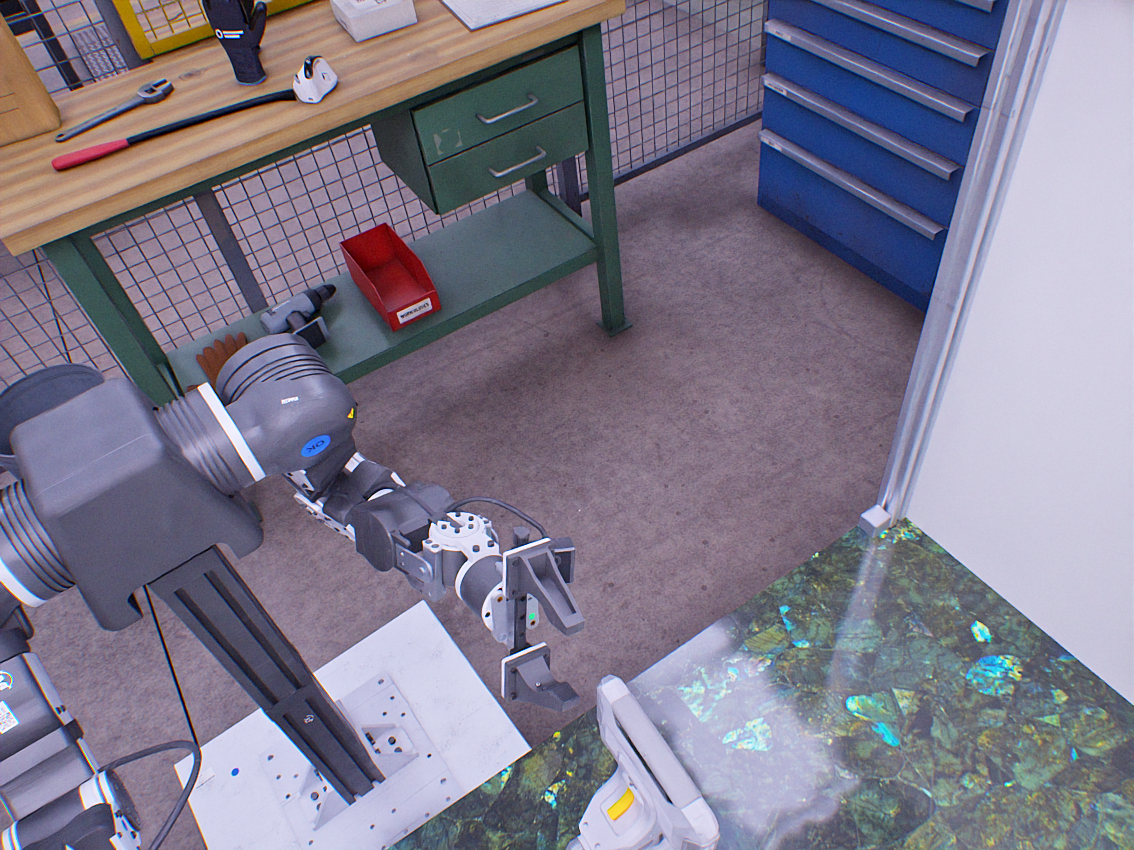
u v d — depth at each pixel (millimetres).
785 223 2778
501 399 2401
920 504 1120
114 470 658
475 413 2377
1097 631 956
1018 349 859
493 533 871
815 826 920
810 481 2093
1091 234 732
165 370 2195
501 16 1809
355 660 1386
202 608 830
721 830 928
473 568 790
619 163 3127
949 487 1053
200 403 728
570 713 1776
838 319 2455
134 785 1783
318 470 844
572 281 2710
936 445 1036
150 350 2180
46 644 2039
